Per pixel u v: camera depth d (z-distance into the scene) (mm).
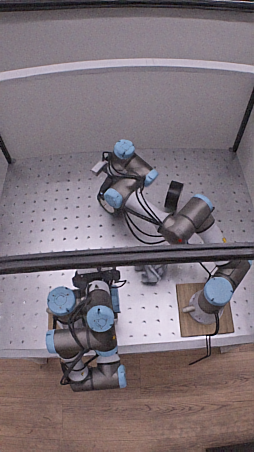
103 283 767
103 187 997
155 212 827
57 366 1695
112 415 1612
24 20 714
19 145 1236
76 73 514
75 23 741
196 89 1036
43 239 1176
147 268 1092
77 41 800
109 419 1604
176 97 1075
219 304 884
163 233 833
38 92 978
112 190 828
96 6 689
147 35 802
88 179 1286
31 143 1238
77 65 510
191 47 851
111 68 513
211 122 1213
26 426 1563
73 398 1636
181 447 1559
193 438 1579
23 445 1522
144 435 1579
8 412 1584
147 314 1085
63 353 736
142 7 714
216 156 1362
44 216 1214
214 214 1242
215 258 395
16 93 962
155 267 1122
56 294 868
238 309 1102
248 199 1279
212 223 860
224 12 733
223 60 900
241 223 1233
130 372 1700
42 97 1005
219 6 707
